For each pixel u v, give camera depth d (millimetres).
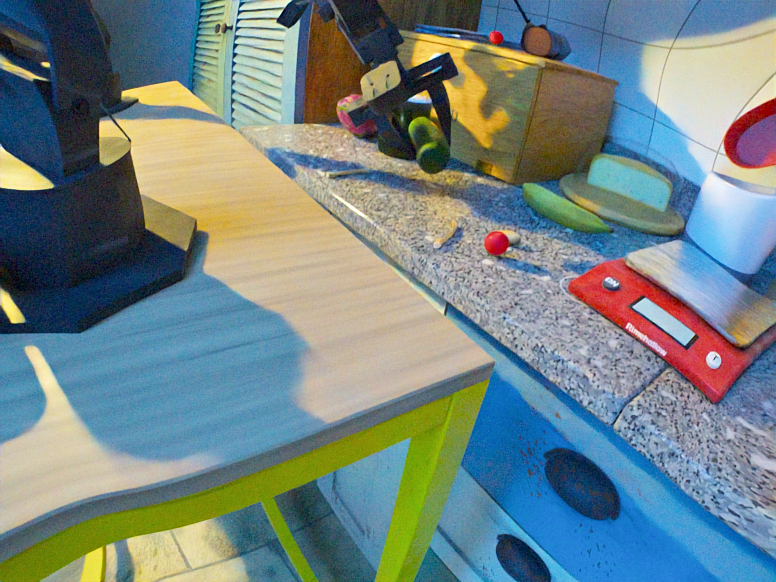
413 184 660
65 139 234
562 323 396
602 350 369
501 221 581
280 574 985
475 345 289
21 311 239
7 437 178
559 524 457
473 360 276
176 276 304
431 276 464
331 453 237
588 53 808
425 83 549
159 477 182
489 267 468
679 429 296
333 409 229
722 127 631
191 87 1491
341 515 1015
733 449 278
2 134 263
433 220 556
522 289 438
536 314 403
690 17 637
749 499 245
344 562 1040
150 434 200
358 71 918
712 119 639
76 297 262
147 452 191
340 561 1041
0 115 250
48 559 168
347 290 325
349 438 239
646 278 428
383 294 327
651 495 350
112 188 274
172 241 335
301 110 896
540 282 455
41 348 228
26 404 193
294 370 250
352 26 507
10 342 227
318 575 1000
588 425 401
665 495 336
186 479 186
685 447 280
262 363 251
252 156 556
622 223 623
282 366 251
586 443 407
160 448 195
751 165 579
